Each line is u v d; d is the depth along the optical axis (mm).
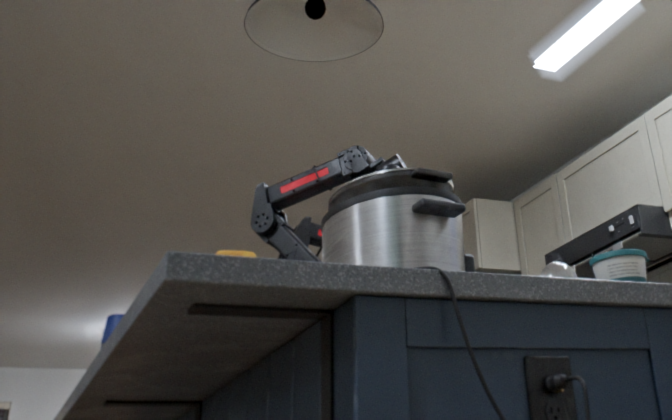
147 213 4984
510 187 5185
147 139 4127
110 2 3110
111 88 3660
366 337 1107
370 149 4486
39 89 3607
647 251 3787
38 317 6781
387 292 1142
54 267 5704
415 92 3972
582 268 3925
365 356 1093
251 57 3551
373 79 3822
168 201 4851
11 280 5874
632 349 1329
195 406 1827
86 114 3844
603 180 4068
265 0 2215
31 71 3473
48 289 6134
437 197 1422
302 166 4595
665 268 4002
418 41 3573
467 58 3741
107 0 3097
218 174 4580
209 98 3825
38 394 8349
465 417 1127
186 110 3904
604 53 3827
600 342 1297
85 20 3194
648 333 1355
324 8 2249
